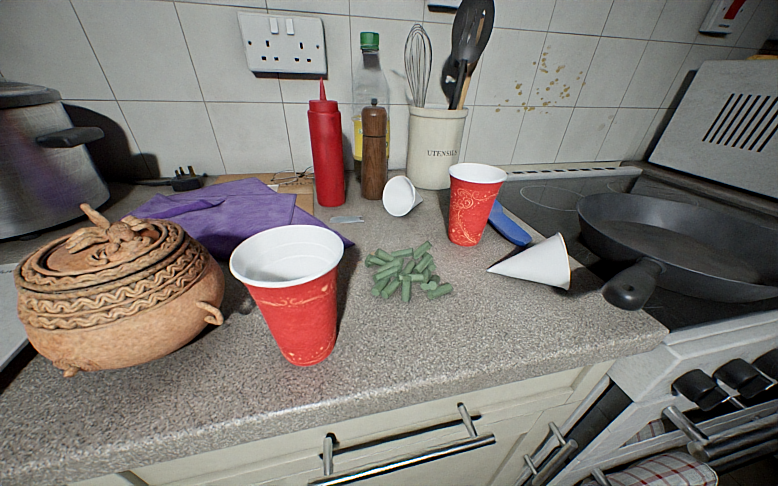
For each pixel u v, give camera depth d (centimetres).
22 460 18.2
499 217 49.3
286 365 24.6
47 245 20.4
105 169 58.3
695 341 31.3
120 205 49.8
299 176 61.3
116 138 55.8
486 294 33.4
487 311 31.0
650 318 31.0
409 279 30.4
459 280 35.4
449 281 35.2
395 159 71.6
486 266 38.2
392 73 60.6
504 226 46.7
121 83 51.5
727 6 66.9
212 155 61.5
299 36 51.0
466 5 43.8
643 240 47.0
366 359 25.4
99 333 18.6
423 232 45.5
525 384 35.6
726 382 33.7
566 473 47.5
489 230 46.9
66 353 18.6
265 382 23.2
